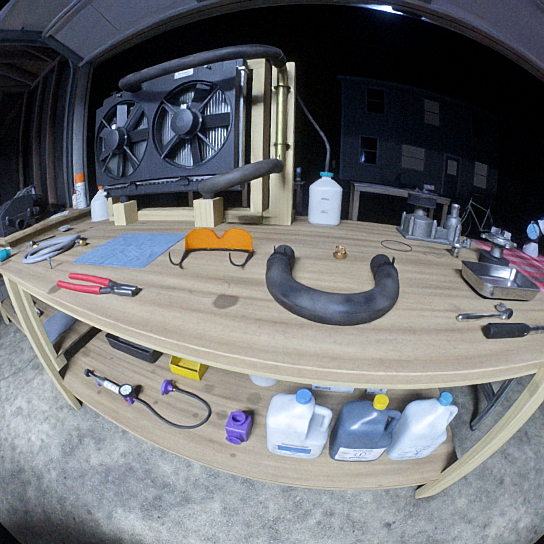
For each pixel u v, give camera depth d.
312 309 0.283
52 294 0.317
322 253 0.538
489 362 0.200
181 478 0.610
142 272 0.424
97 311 0.292
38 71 0.967
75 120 1.167
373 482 0.480
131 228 0.756
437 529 0.311
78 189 0.967
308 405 0.535
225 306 0.332
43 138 1.364
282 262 0.383
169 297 0.346
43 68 0.977
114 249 0.545
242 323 0.297
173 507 0.482
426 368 0.214
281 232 0.692
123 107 0.627
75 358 0.852
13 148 1.228
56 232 0.834
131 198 6.280
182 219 0.838
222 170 0.647
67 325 1.064
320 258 0.509
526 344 0.207
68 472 0.430
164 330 0.273
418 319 0.300
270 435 0.561
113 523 0.320
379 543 0.342
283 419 0.530
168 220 0.851
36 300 1.239
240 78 0.561
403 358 0.233
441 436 0.481
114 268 0.437
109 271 0.423
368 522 0.441
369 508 0.498
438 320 0.294
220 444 0.628
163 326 0.280
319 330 0.287
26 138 1.374
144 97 0.585
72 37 0.606
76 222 0.962
